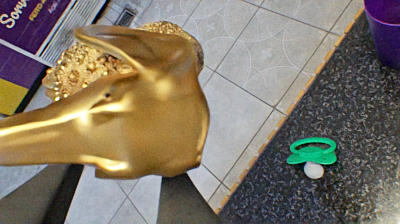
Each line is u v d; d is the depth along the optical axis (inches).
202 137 4.80
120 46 4.93
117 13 104.65
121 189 77.48
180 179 6.06
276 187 19.43
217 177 64.28
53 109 4.32
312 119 19.62
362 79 18.80
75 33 5.33
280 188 19.28
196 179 66.77
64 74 6.46
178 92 4.35
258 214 19.47
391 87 17.80
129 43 5.06
